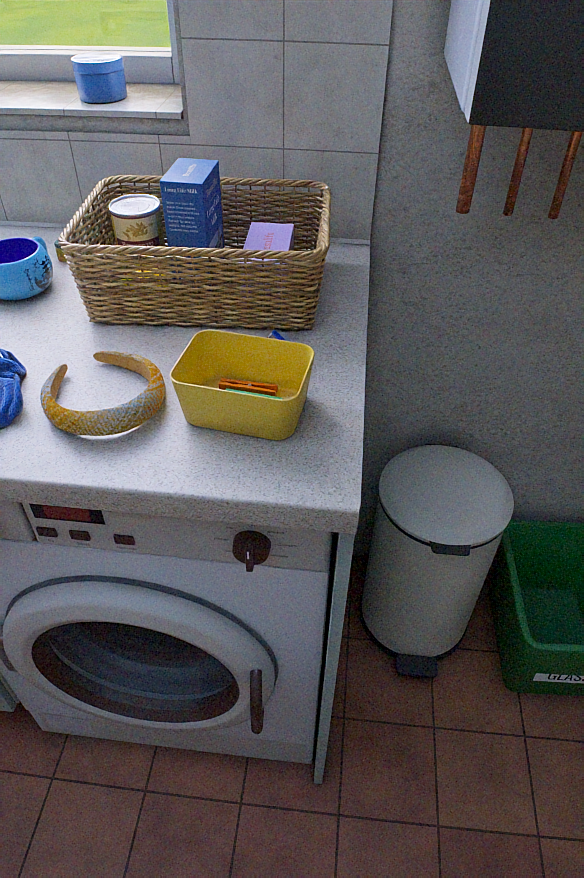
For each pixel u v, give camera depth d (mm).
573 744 1353
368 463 1470
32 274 915
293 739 1225
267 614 913
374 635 1512
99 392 787
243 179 963
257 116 964
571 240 1053
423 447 1336
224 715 1078
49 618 904
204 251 791
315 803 1266
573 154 895
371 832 1228
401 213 1055
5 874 1163
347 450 716
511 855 1198
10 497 699
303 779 1300
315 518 666
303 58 902
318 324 903
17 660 1015
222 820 1241
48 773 1299
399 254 1106
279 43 891
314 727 1174
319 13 860
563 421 1322
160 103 1006
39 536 834
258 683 939
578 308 1138
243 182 962
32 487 682
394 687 1447
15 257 984
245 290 839
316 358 843
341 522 666
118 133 1005
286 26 876
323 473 690
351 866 1185
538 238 1057
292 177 1024
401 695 1433
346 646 1522
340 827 1234
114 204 927
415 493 1228
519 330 1184
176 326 896
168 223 883
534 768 1317
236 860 1190
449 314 1177
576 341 1186
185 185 841
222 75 929
